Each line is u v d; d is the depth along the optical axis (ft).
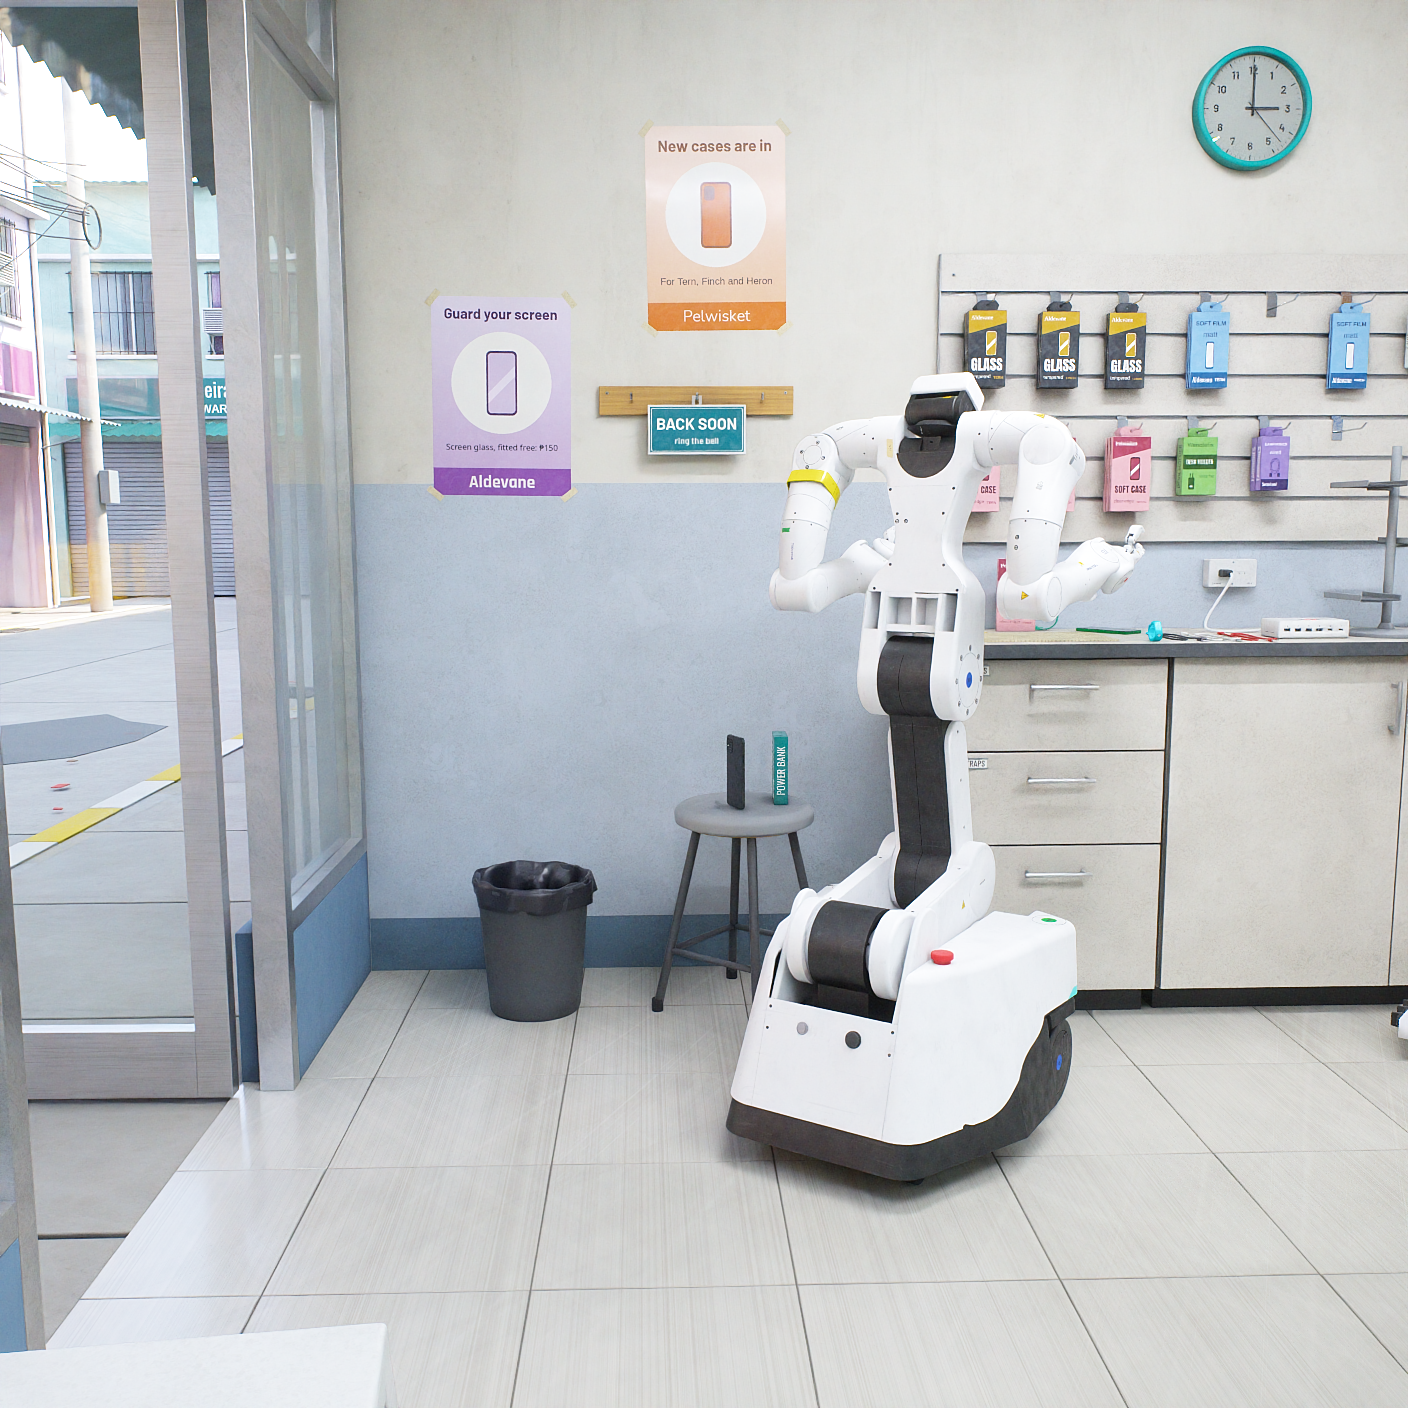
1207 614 10.917
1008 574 7.811
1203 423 10.991
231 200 8.258
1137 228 10.833
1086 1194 7.574
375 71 10.506
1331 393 10.990
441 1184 7.720
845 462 8.662
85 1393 3.601
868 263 10.807
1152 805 10.046
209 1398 3.578
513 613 11.091
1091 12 10.605
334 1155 8.096
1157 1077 9.176
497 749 11.236
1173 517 11.085
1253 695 9.959
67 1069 8.807
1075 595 8.112
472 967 11.476
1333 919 10.205
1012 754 9.964
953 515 8.203
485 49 10.509
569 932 10.226
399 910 11.392
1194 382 10.806
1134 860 10.098
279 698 8.737
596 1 10.486
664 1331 6.300
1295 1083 9.067
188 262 8.148
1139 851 10.090
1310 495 11.095
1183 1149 8.115
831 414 10.955
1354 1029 10.034
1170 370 10.928
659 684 11.204
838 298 10.836
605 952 11.493
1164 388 10.945
